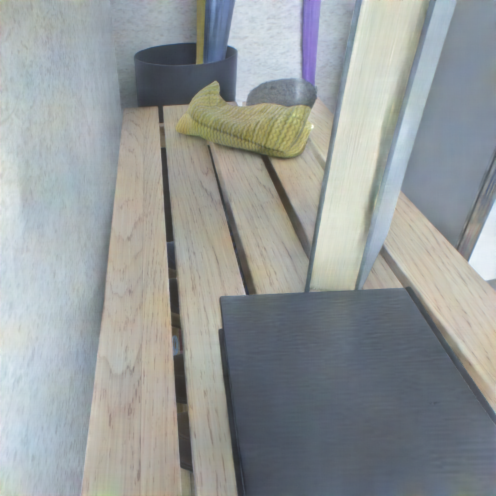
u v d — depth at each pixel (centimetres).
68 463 38.9
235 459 28.9
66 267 42.8
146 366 35.9
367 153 34.3
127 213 54.9
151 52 106.9
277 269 45.1
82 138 56.8
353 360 30.6
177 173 62.8
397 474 24.2
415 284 42.2
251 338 32.6
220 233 50.7
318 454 25.3
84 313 50.3
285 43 114.2
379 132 33.3
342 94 32.5
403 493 23.4
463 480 23.9
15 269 28.4
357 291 36.1
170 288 76.3
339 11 111.4
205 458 29.4
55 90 43.6
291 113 63.3
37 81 37.3
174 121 78.0
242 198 56.6
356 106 32.9
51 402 34.6
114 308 41.5
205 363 35.9
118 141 106.8
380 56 31.0
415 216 51.2
